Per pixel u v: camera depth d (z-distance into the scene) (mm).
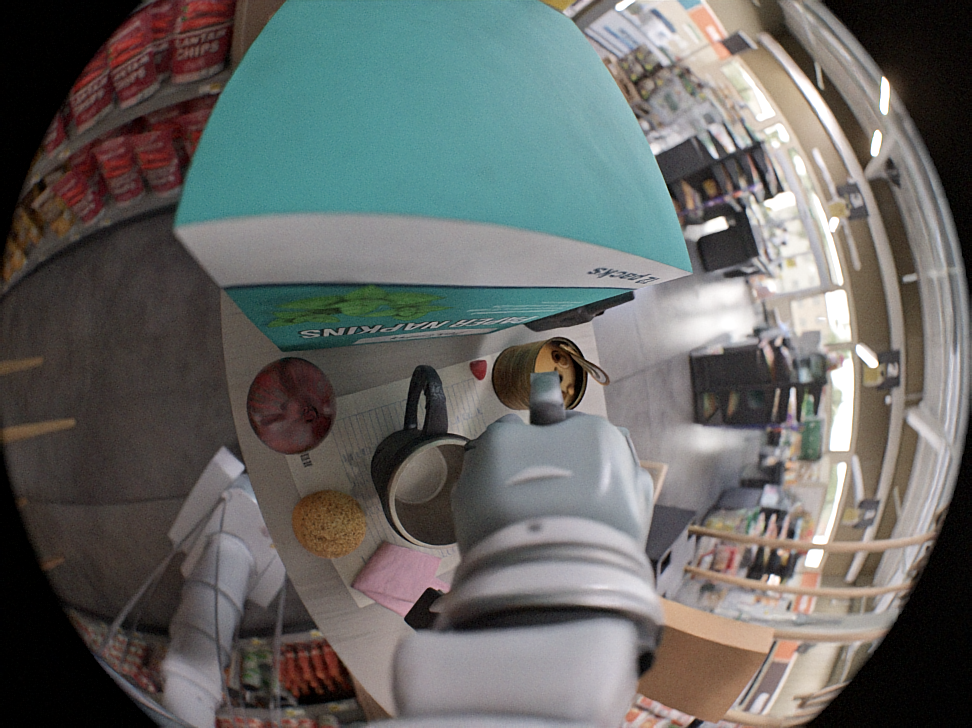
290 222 56
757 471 3616
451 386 340
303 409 198
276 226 56
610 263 128
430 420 223
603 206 111
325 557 225
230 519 597
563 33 143
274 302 108
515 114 93
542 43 120
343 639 229
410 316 189
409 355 320
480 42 92
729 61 4135
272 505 228
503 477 93
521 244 97
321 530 220
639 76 2420
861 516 1226
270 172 51
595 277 152
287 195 53
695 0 2321
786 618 1945
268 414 188
